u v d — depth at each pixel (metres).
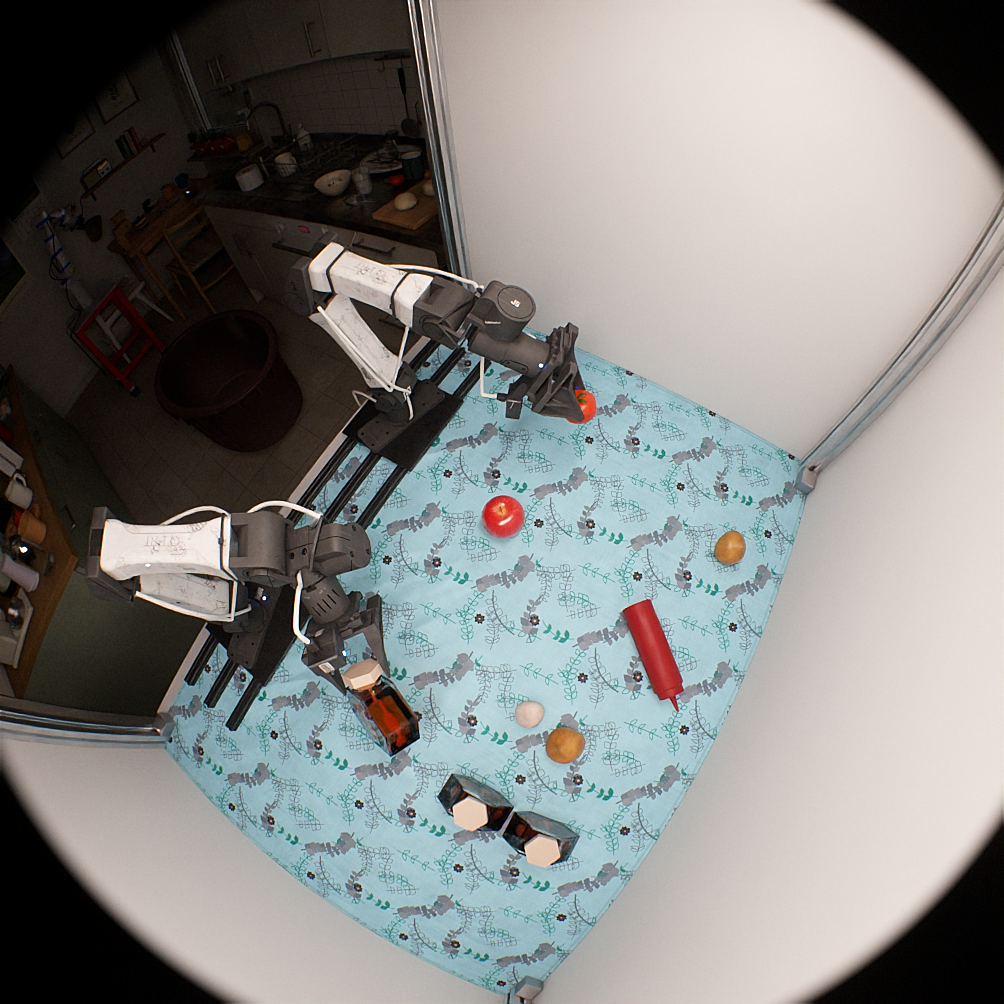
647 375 0.999
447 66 0.533
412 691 0.758
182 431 2.082
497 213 0.811
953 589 0.299
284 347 2.270
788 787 0.403
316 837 0.636
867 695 0.366
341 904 0.574
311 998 0.288
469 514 0.892
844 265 0.509
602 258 0.786
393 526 0.887
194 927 0.293
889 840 0.200
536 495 0.903
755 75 0.345
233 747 0.703
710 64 0.365
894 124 0.275
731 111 0.415
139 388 2.260
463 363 1.046
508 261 0.919
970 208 0.280
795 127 0.380
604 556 0.848
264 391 1.719
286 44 0.890
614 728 0.720
